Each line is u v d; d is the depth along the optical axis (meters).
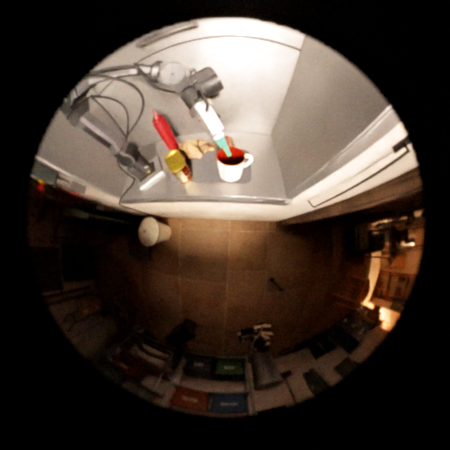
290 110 0.178
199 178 0.327
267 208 0.530
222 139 0.222
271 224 1.011
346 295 0.702
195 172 0.333
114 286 0.869
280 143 0.299
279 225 0.927
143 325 0.746
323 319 0.672
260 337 0.564
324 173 0.151
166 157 0.259
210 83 0.099
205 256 0.970
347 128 0.051
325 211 0.379
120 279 0.903
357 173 0.110
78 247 0.627
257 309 0.831
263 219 0.913
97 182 0.196
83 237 0.579
